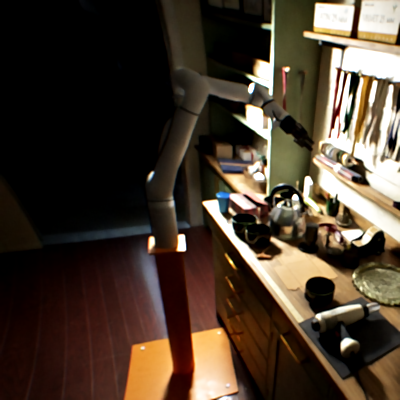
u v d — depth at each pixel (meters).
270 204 1.636
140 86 4.903
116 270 2.491
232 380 1.861
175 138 1.207
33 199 3.144
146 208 3.369
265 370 1.602
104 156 4.316
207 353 1.986
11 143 4.063
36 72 6.032
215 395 1.767
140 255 2.696
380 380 0.998
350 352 1.016
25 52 5.933
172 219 1.373
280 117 1.388
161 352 1.935
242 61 2.173
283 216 1.578
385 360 1.068
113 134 5.113
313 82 1.964
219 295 2.067
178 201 3.630
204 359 1.946
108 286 2.336
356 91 1.661
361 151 1.764
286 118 1.428
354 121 1.763
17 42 5.905
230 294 1.854
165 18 2.378
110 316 2.114
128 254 2.679
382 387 0.978
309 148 1.499
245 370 1.946
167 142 1.207
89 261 2.529
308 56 1.869
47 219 2.911
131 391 1.715
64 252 2.576
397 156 1.427
